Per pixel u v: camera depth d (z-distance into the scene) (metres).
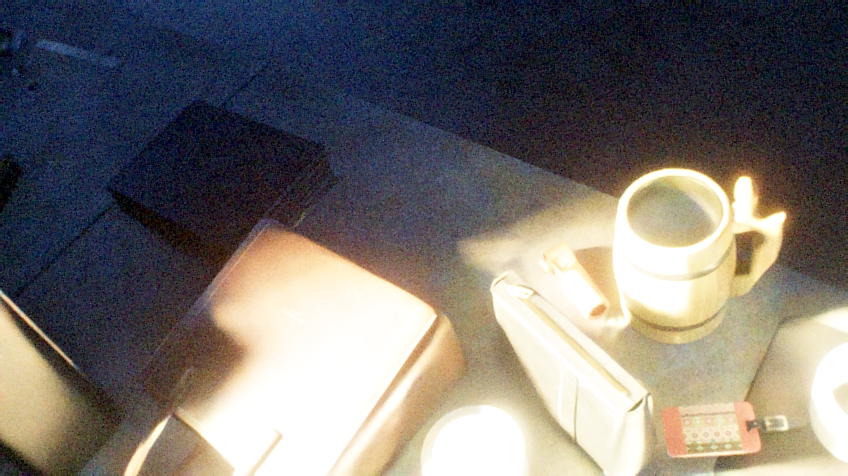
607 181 2.080
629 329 0.851
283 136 1.119
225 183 1.087
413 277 0.976
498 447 0.803
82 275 1.141
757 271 0.780
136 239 1.160
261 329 0.838
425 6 2.837
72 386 0.865
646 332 0.830
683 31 2.390
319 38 2.882
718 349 0.807
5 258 1.219
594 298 0.851
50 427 0.857
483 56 2.560
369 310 0.806
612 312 0.870
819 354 0.769
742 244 1.844
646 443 0.707
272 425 0.773
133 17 1.627
